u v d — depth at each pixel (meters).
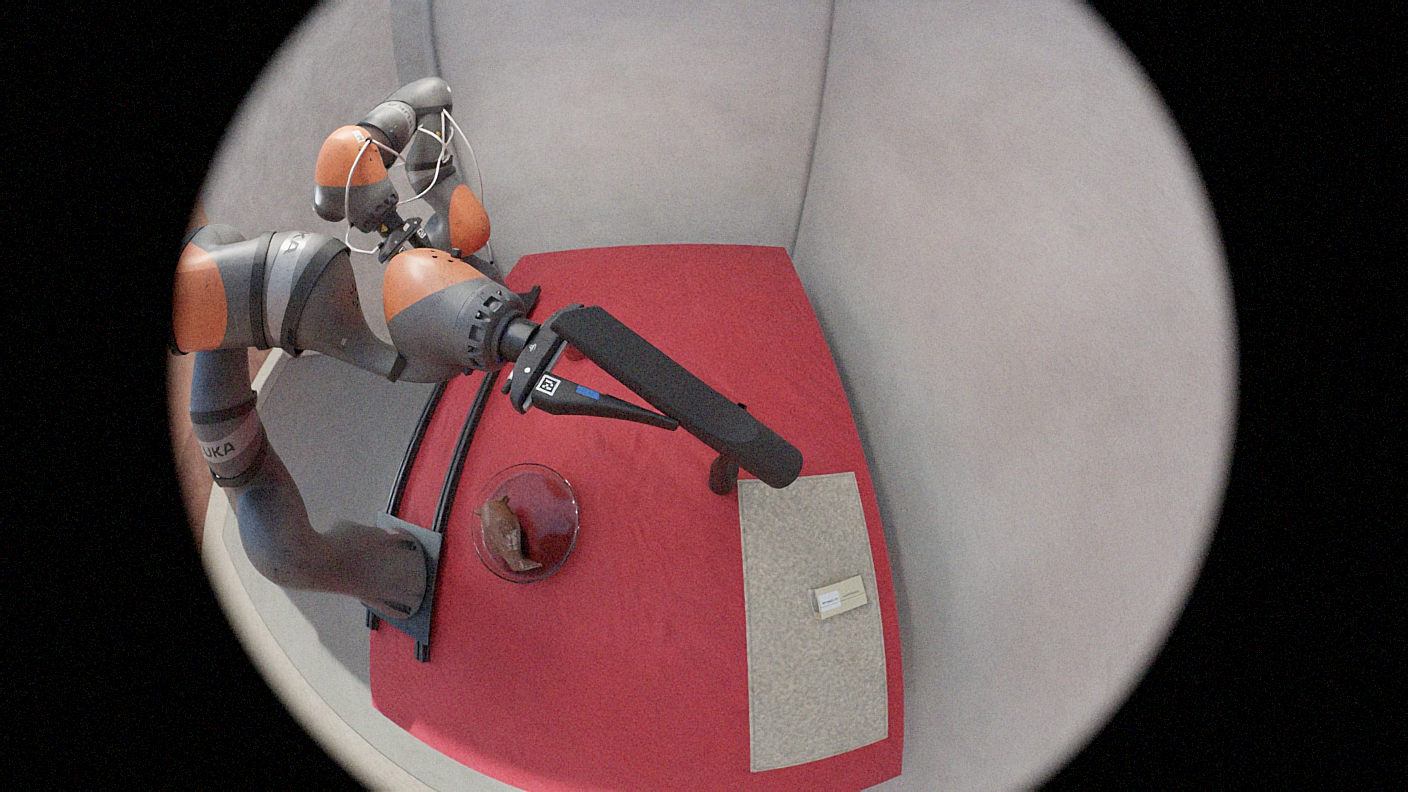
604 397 0.286
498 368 0.304
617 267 1.209
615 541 0.568
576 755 0.247
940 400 0.696
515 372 0.262
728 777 0.236
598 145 1.346
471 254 0.724
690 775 0.240
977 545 0.483
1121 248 0.149
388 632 0.308
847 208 1.149
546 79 0.993
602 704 0.341
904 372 0.869
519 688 0.331
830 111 1.098
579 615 0.461
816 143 1.335
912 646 0.581
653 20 0.820
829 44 0.885
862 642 0.417
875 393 1.046
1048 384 0.353
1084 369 0.266
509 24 0.672
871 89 0.743
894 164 0.767
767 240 1.874
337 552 0.221
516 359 0.286
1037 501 0.344
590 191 1.559
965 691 0.304
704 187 1.591
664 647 0.434
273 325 0.097
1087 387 0.258
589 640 0.429
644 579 0.521
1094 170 0.149
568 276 1.174
